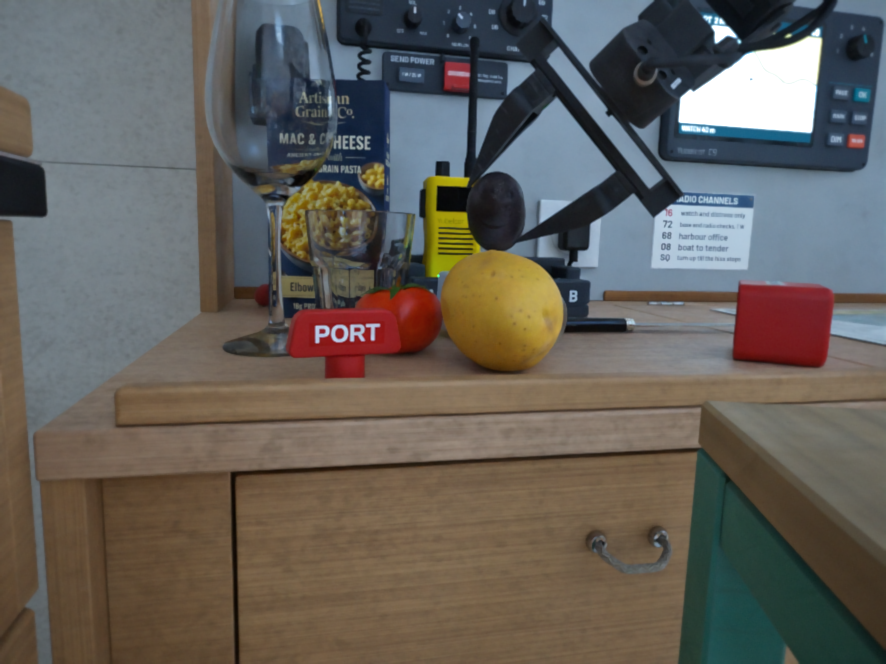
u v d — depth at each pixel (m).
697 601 0.198
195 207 0.808
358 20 0.673
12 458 0.222
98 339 0.807
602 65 0.322
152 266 0.808
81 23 0.750
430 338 0.397
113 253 0.795
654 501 0.320
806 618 0.130
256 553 0.279
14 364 0.223
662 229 0.813
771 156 0.813
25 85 0.747
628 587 0.325
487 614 0.309
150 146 0.786
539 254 0.774
